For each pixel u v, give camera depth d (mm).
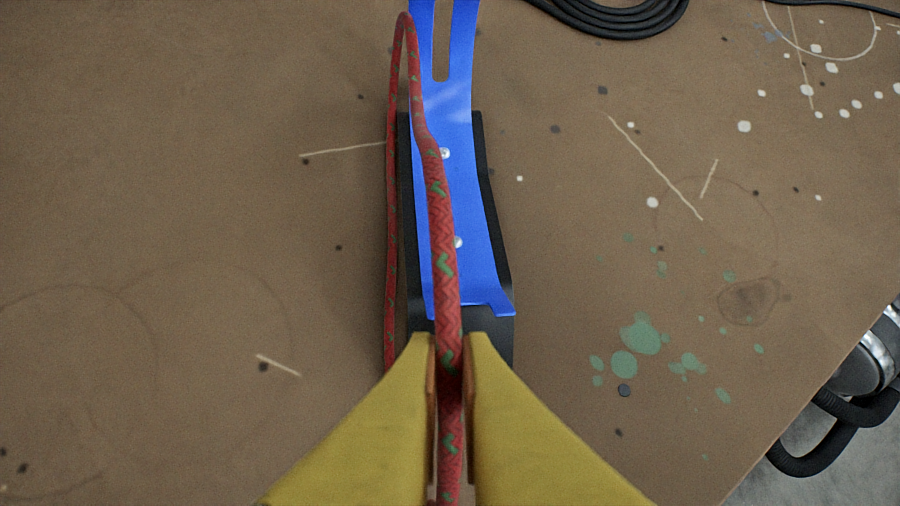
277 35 361
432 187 121
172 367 279
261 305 294
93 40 352
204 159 324
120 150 323
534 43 370
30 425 265
